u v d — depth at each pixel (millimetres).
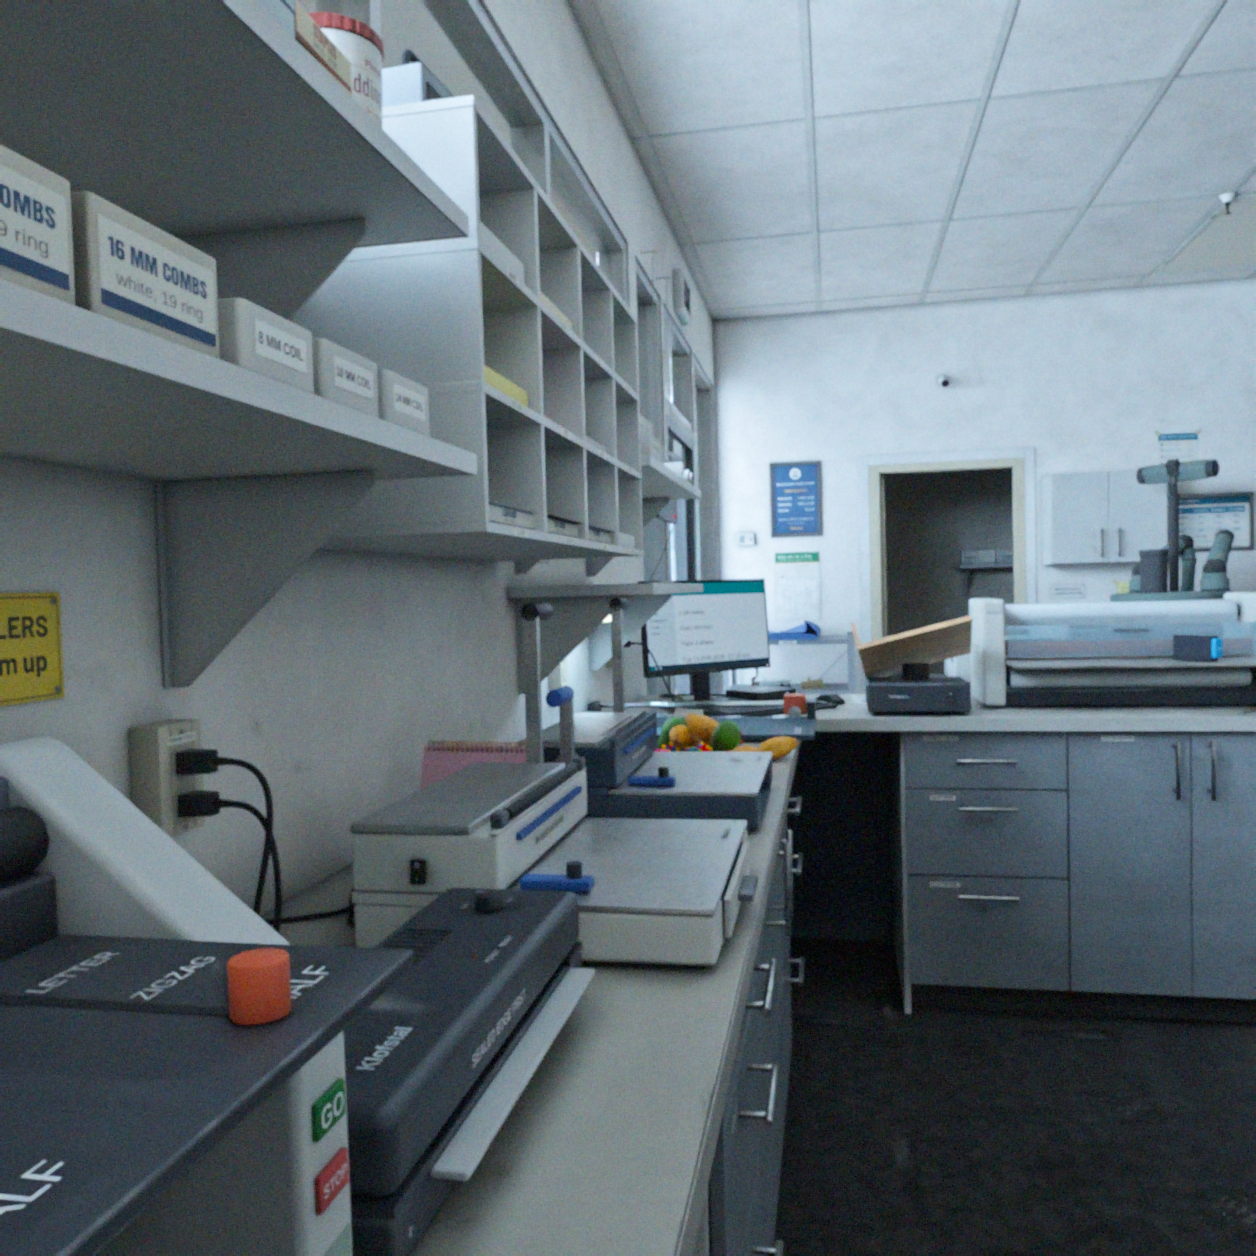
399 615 1719
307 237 1065
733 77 3406
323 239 1062
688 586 2753
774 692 3543
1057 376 6097
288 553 1084
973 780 3003
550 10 2752
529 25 2551
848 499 6363
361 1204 578
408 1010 716
